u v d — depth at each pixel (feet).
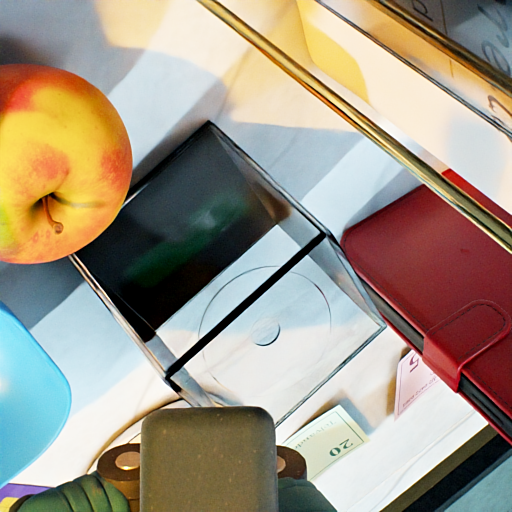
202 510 0.396
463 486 7.516
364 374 1.851
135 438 1.486
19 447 1.180
